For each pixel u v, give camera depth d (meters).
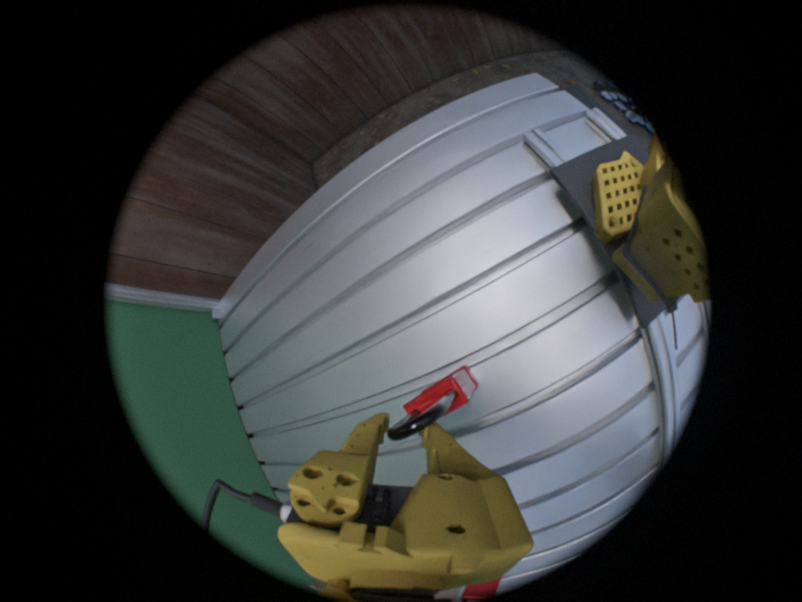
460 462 0.077
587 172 0.125
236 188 0.676
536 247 0.176
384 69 0.911
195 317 0.309
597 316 0.141
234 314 0.324
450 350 0.186
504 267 0.186
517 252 0.171
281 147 1.138
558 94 0.152
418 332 0.197
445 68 0.990
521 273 0.169
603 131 0.127
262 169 0.876
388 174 0.225
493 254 0.179
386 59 0.840
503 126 0.180
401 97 1.165
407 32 0.660
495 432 0.164
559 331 0.153
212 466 0.206
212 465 0.208
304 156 1.329
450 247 0.193
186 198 0.441
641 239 0.062
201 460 0.196
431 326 0.194
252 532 0.176
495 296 0.176
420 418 0.098
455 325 0.186
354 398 0.216
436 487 0.050
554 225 0.159
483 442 0.166
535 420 0.152
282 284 0.273
